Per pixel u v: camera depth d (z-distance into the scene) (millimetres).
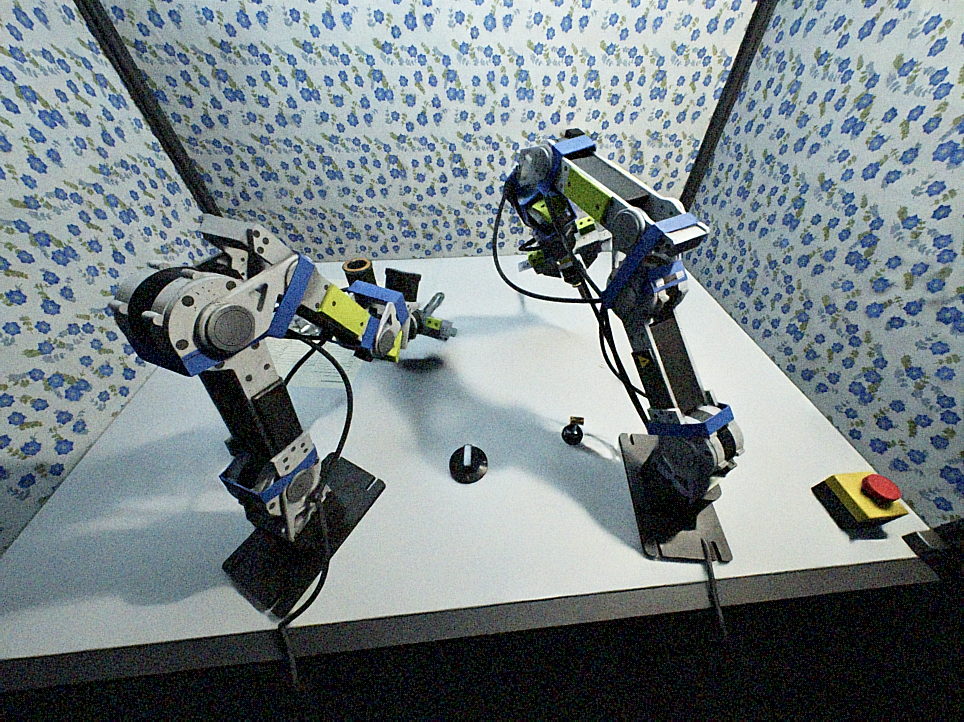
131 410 674
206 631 434
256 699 984
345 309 418
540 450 620
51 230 576
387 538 513
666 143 926
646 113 871
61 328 582
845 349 634
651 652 636
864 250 594
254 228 291
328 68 752
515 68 782
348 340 504
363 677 1019
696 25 758
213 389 346
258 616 445
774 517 540
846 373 634
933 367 515
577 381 738
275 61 736
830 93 632
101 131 667
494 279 1022
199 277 267
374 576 478
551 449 622
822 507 552
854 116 597
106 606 451
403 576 479
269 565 478
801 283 709
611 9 726
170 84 747
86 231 630
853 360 622
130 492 559
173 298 253
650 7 730
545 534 519
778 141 740
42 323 556
